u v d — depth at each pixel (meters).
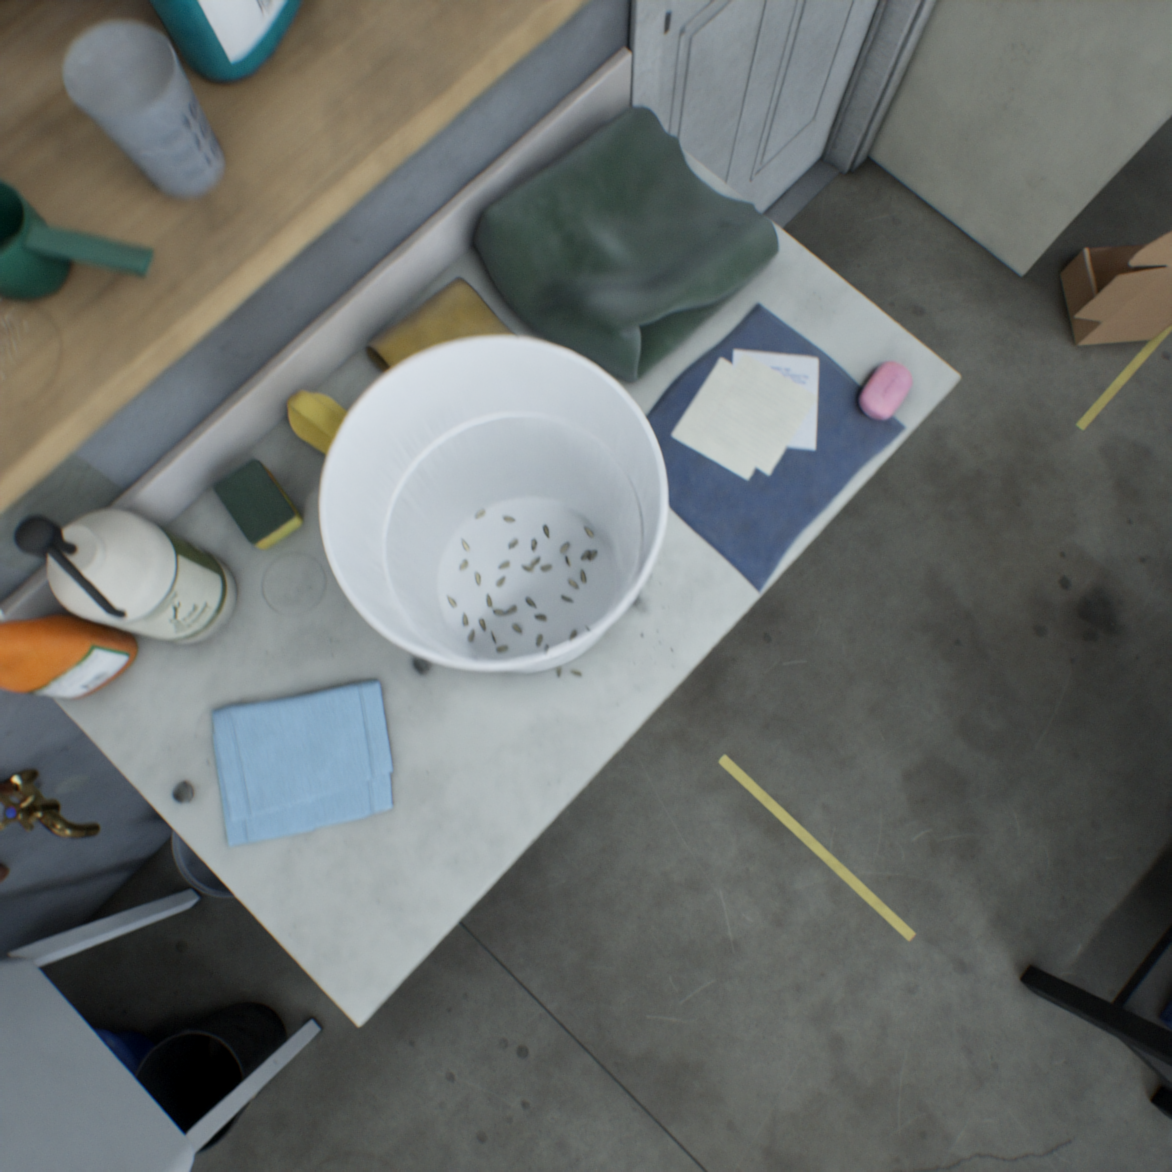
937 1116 1.643
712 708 1.795
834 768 1.772
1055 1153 1.632
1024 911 1.719
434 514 0.848
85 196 0.447
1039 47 1.568
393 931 0.850
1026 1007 1.683
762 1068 1.658
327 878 0.859
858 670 1.813
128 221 0.444
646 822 1.748
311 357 0.913
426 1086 1.646
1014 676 1.813
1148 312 1.833
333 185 0.449
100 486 0.822
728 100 1.423
